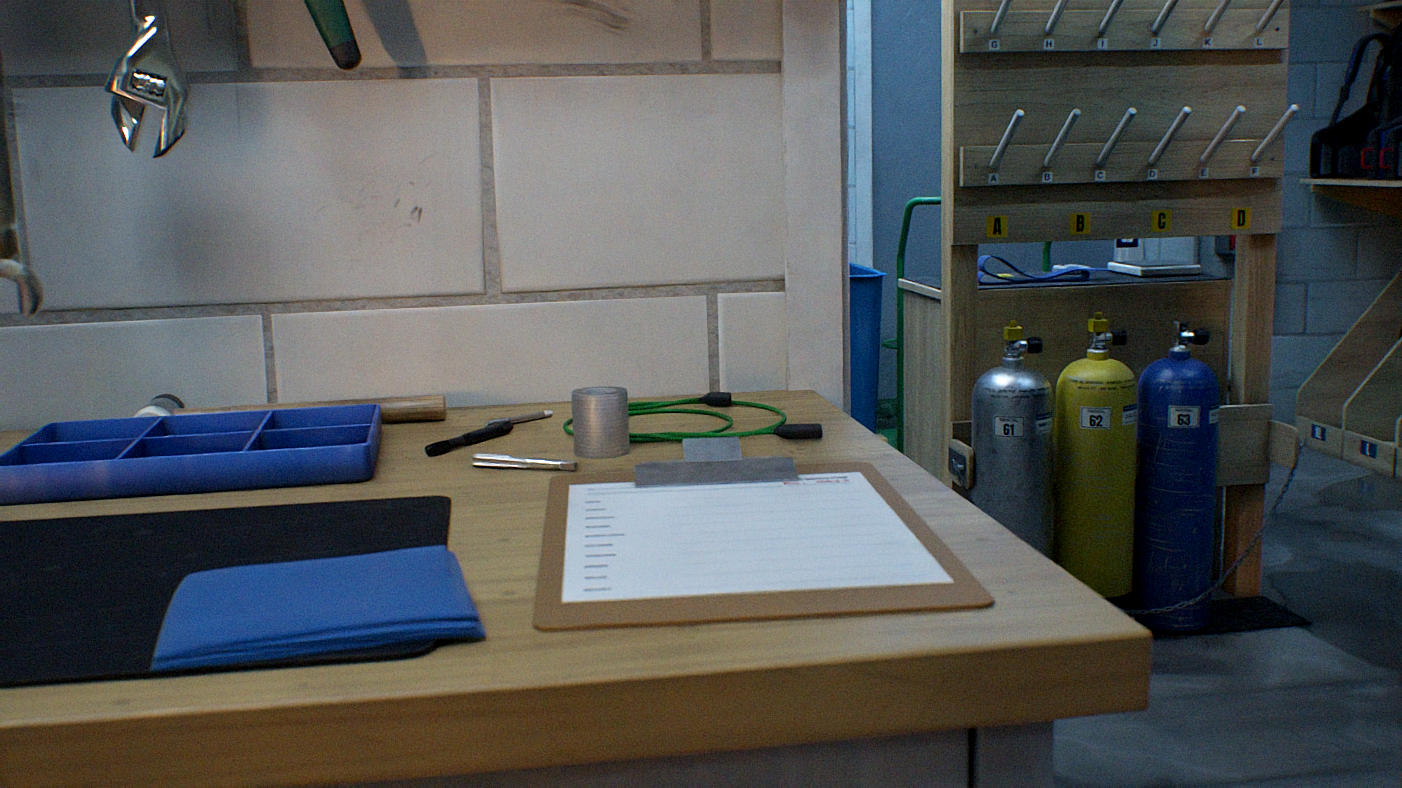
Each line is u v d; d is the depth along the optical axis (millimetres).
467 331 1259
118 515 883
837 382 1308
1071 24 3119
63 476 933
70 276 1199
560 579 728
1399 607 3363
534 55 1227
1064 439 3164
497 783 646
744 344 1300
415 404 1184
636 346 1285
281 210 1216
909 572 722
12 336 1200
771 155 1274
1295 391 5262
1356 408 4894
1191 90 3211
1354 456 4850
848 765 671
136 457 999
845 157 1283
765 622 662
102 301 1206
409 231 1236
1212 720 2740
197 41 1183
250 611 667
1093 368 3119
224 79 1192
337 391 1250
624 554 769
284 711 579
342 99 1208
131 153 1189
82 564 774
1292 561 3759
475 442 1095
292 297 1230
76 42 1168
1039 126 3171
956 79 3123
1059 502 3204
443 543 799
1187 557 3191
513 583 733
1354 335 5174
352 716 584
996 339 3407
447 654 630
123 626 667
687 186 1267
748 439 1086
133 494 944
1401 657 3038
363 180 1223
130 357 1218
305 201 1218
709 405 1223
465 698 590
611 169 1254
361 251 1233
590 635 650
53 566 772
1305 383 5178
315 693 587
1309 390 5184
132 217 1198
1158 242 5078
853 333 4292
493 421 1155
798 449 1042
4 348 1200
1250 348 3364
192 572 754
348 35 1115
